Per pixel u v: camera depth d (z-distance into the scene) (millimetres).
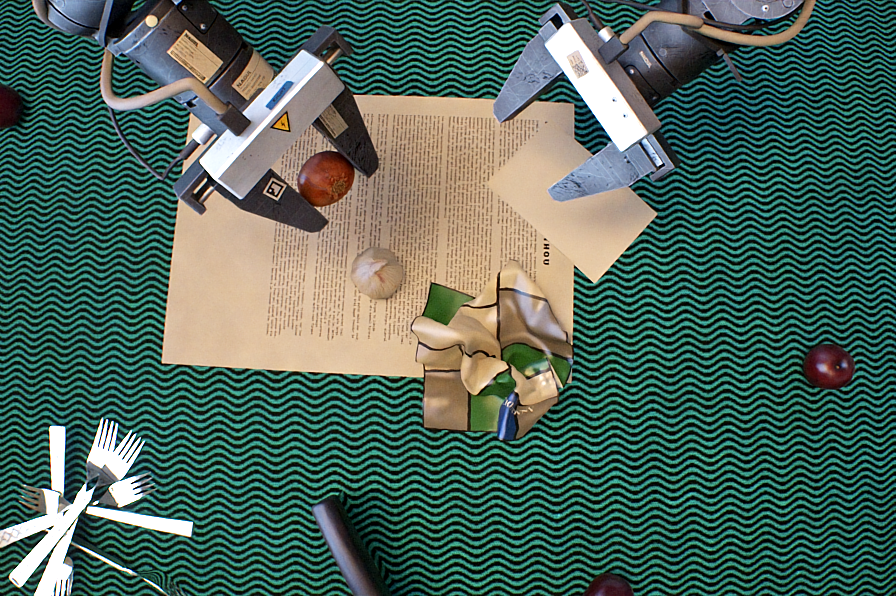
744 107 696
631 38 394
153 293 665
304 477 638
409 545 628
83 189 682
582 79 419
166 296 665
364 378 652
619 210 676
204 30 360
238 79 381
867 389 649
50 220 677
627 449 642
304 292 665
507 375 604
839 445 641
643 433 644
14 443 641
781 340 658
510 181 681
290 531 630
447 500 635
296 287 666
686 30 404
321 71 359
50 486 634
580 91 424
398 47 705
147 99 332
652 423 645
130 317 661
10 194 682
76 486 635
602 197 678
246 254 671
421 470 639
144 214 678
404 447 642
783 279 667
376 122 692
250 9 714
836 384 605
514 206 677
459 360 630
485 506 634
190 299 664
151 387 651
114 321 661
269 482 637
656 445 642
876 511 630
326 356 655
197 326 660
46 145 691
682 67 431
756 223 676
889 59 707
